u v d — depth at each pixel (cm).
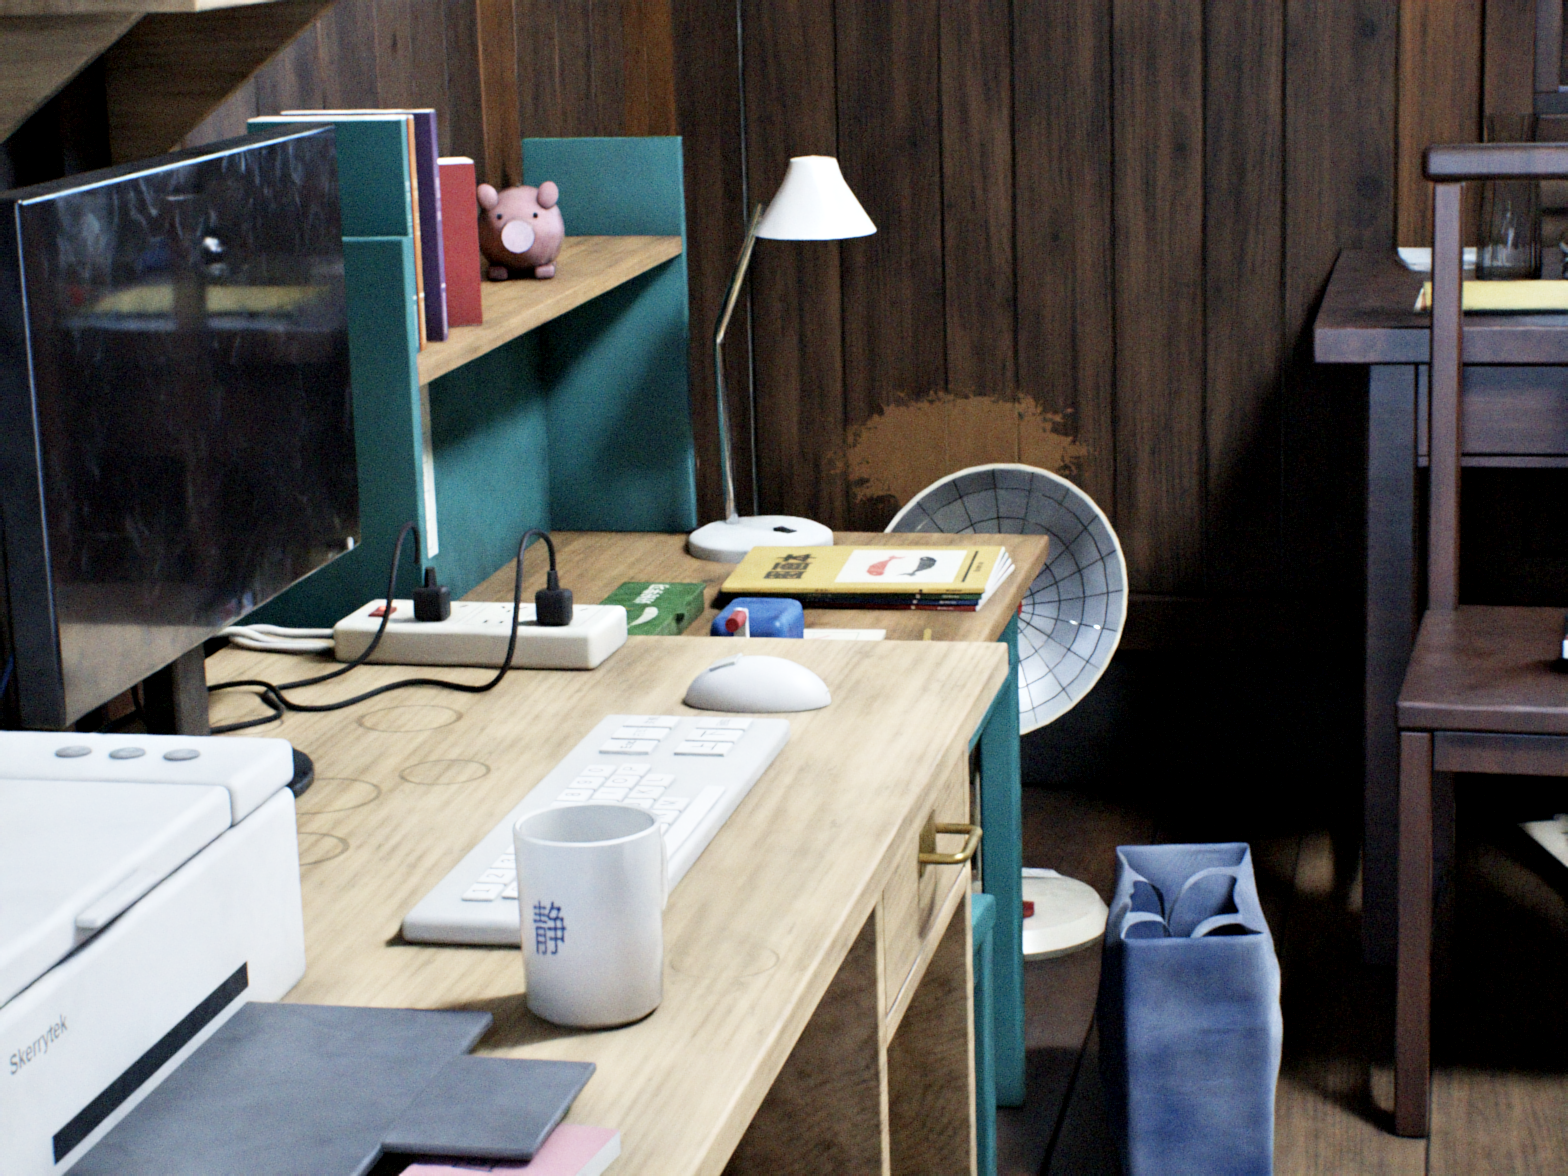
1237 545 446.8
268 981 164.7
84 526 181.9
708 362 430.8
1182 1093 313.6
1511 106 423.4
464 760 211.5
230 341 202.6
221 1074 152.1
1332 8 427.7
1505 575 438.0
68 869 146.3
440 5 317.7
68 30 194.0
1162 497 447.5
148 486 190.5
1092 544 395.2
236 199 203.3
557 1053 158.8
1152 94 435.2
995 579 308.7
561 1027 162.3
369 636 237.6
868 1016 205.9
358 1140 143.6
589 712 222.7
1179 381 443.3
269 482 209.6
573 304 293.6
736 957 171.9
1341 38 428.4
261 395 207.9
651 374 337.2
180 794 157.7
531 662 234.9
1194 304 440.5
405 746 215.6
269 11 230.7
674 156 331.4
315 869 189.5
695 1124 149.3
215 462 200.6
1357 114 430.2
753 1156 209.9
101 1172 141.0
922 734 214.4
